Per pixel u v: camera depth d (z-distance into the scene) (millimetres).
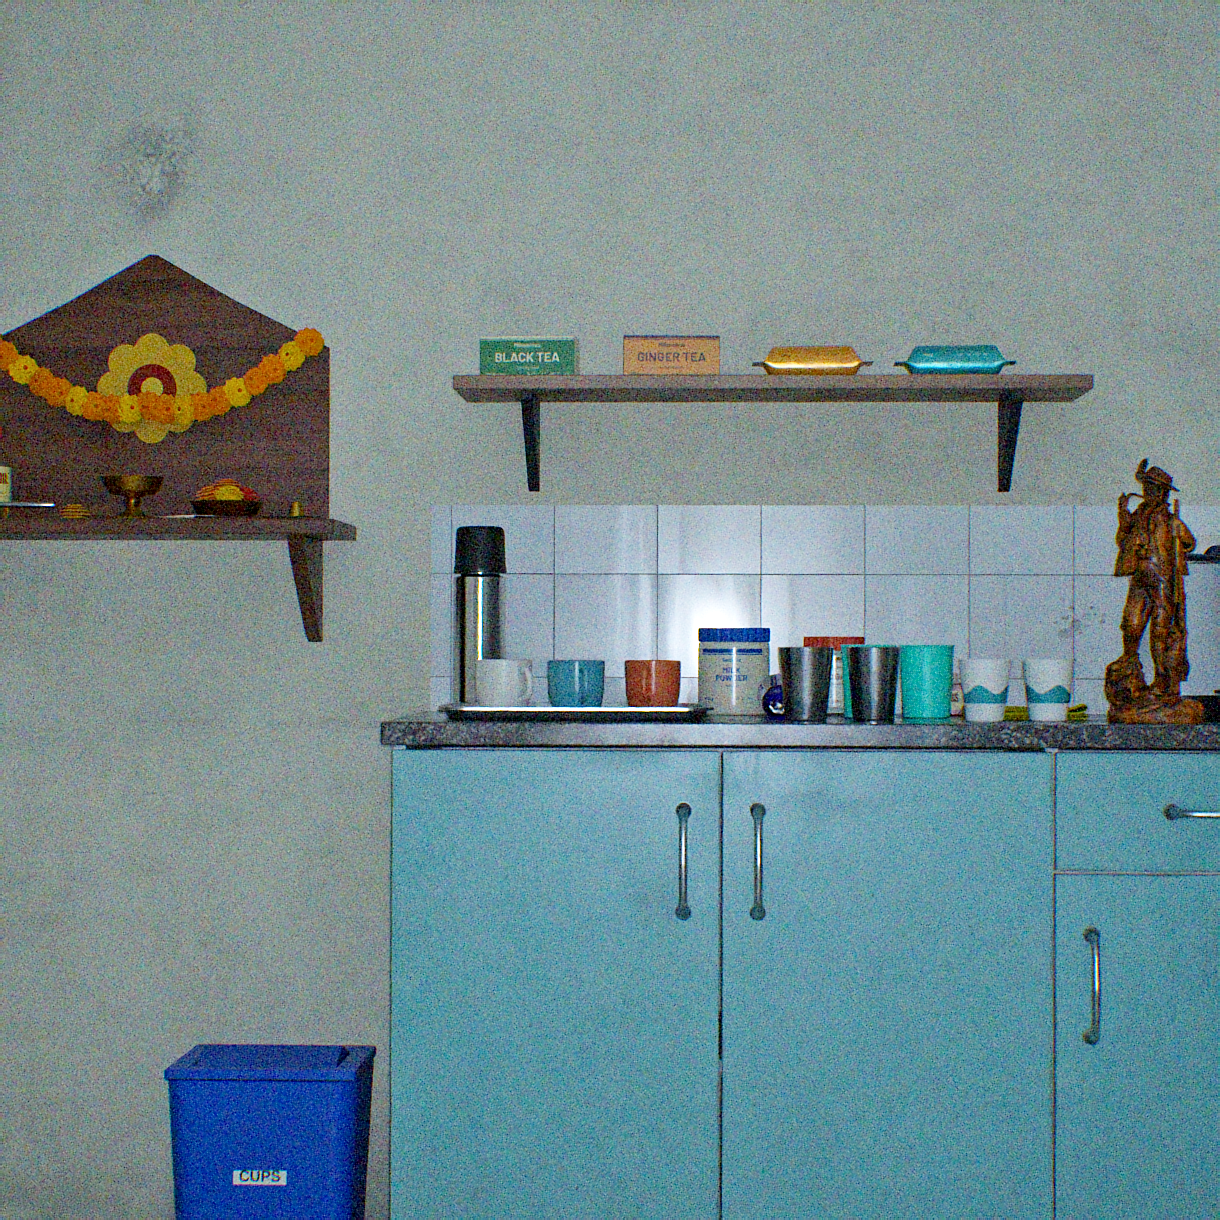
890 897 3203
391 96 3720
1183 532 3222
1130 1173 3188
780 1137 3205
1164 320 3675
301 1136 3432
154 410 3681
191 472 3713
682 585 3685
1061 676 3269
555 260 3708
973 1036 3197
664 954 3213
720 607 3682
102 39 3737
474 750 3225
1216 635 3391
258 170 3726
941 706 3424
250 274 3725
